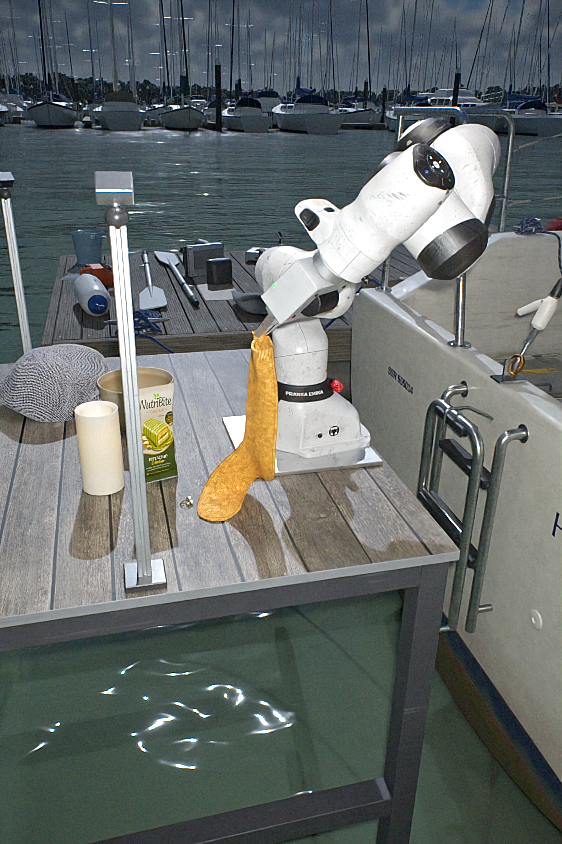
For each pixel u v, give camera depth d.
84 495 1.229
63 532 1.121
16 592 0.982
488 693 1.754
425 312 2.336
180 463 1.347
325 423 1.373
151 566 1.023
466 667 1.860
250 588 1.021
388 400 2.237
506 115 2.375
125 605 0.977
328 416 1.369
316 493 1.251
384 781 1.363
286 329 1.321
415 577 1.109
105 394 1.416
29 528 1.130
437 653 2.032
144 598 0.980
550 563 1.447
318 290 0.916
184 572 1.031
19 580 1.006
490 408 1.627
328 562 1.061
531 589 1.524
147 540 0.977
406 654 1.199
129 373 0.874
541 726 1.533
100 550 1.078
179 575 1.024
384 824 1.393
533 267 2.375
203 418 1.546
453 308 2.356
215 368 1.846
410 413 2.076
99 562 1.049
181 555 1.070
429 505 1.738
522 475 1.520
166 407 1.224
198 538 1.113
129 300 0.831
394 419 2.201
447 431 1.851
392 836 1.380
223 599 1.029
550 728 1.500
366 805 1.318
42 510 1.181
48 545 1.088
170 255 4.712
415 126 1.245
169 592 0.988
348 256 0.886
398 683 1.249
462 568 1.632
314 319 1.355
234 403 1.628
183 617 1.024
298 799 1.324
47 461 1.344
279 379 1.347
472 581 1.786
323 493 1.252
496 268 2.342
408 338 2.045
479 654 1.783
